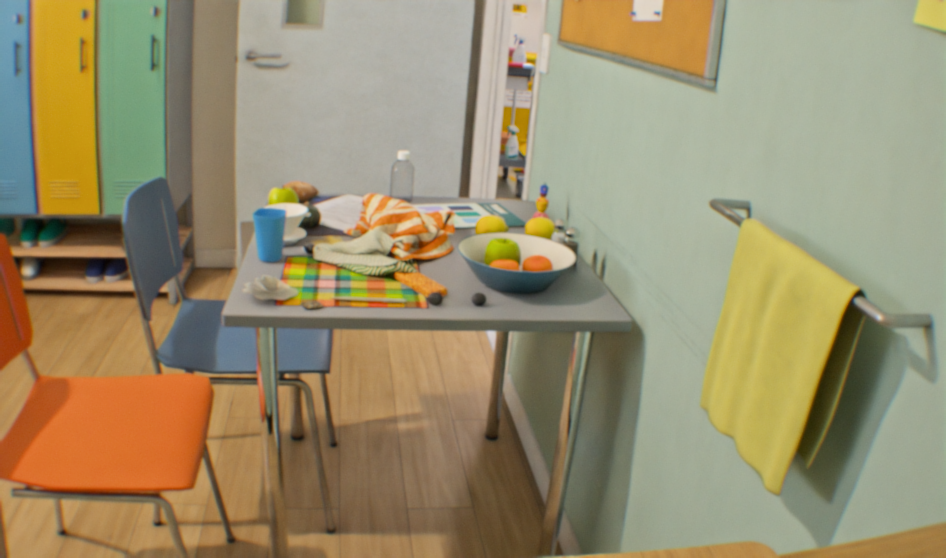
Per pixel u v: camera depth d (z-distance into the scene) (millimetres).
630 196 1470
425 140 3239
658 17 1285
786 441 767
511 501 2001
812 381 730
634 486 1402
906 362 676
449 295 1401
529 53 6073
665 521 1249
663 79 1302
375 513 1898
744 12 1001
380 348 2807
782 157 921
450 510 1942
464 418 2393
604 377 1600
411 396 2494
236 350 1730
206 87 3121
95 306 2892
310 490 1959
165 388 1498
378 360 2715
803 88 864
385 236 1563
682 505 1187
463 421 2375
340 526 1832
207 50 3060
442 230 1743
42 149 2635
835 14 784
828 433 806
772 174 947
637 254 1431
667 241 1292
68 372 2366
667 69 1242
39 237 2876
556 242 1555
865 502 723
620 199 1526
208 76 3104
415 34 3059
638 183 1428
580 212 1794
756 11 967
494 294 1424
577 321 1344
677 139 1249
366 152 3221
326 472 2045
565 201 1920
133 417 1399
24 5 2409
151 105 2661
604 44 1583
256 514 1832
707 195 1140
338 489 1978
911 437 660
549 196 2075
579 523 1727
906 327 637
